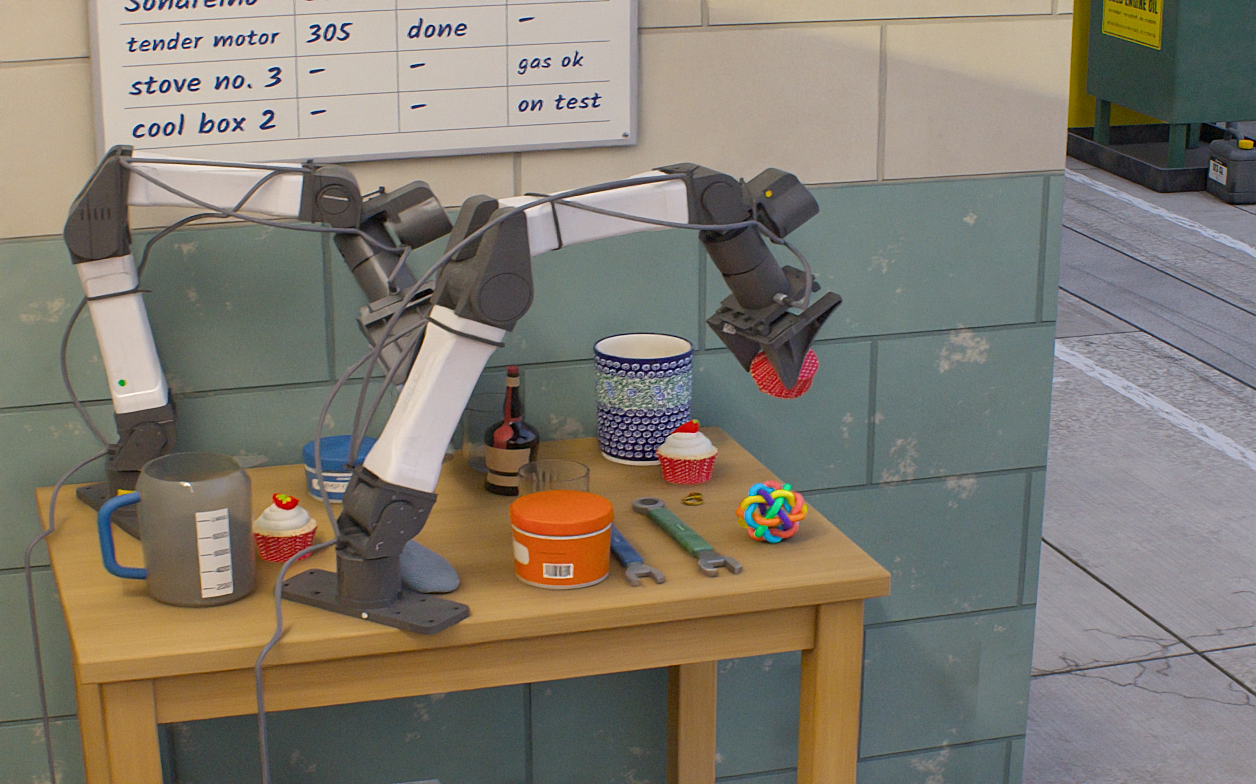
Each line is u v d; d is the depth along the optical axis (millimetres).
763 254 2469
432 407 2340
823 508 3089
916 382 3066
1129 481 4985
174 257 2721
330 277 2785
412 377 2352
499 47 2737
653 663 2479
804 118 2894
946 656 3226
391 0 2680
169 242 2713
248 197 2509
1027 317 3082
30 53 2591
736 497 2720
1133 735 3785
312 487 2701
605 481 2772
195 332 2759
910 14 2888
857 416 3057
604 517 2436
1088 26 8348
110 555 2374
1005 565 3204
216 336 2768
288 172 2521
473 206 2342
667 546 2568
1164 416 5416
